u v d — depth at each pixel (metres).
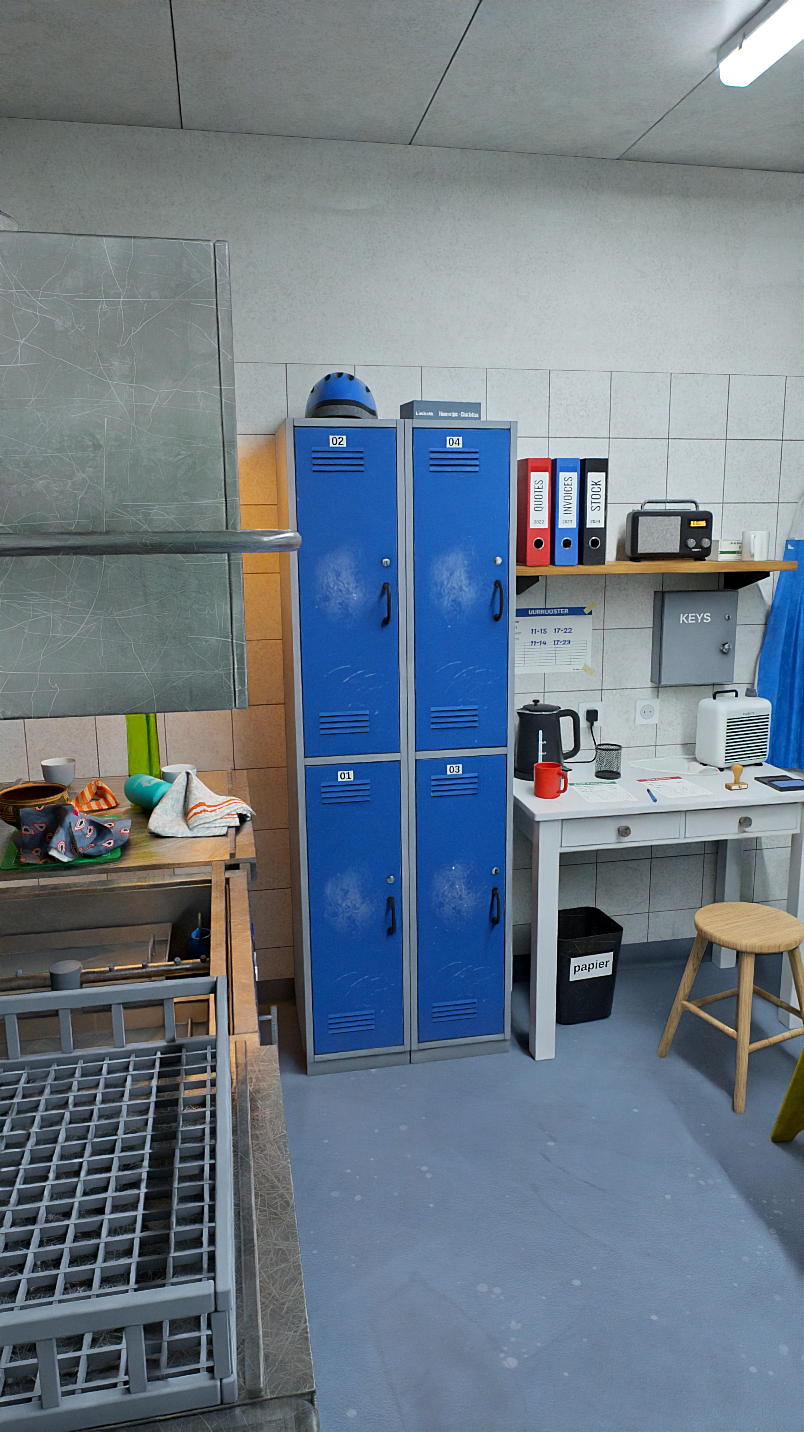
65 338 1.008
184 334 1.030
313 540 2.410
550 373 2.898
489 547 2.504
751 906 2.741
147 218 2.598
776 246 2.963
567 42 2.127
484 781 2.627
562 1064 2.751
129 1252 0.848
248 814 2.094
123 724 2.844
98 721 2.827
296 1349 0.746
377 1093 2.618
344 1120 2.500
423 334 2.802
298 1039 2.898
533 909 2.720
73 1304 0.667
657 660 3.097
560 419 2.932
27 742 2.798
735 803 2.718
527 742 2.925
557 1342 1.813
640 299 2.910
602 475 2.708
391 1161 2.337
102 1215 0.894
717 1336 1.822
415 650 2.518
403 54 2.176
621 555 3.055
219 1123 0.869
